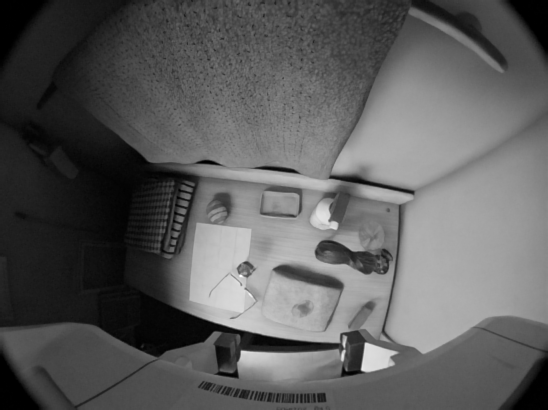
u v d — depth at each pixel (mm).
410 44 106
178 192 588
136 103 135
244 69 107
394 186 502
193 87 128
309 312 459
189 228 593
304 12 56
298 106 137
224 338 73
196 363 54
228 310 523
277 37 78
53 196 562
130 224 525
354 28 57
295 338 487
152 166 583
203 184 626
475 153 214
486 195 200
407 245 494
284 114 158
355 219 560
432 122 206
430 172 355
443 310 258
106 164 739
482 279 176
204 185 625
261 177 550
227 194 610
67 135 369
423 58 114
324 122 138
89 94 104
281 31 73
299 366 464
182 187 590
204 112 164
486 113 122
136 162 577
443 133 216
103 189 1029
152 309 1366
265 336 1092
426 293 342
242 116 161
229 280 545
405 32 95
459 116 163
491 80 73
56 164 384
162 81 107
